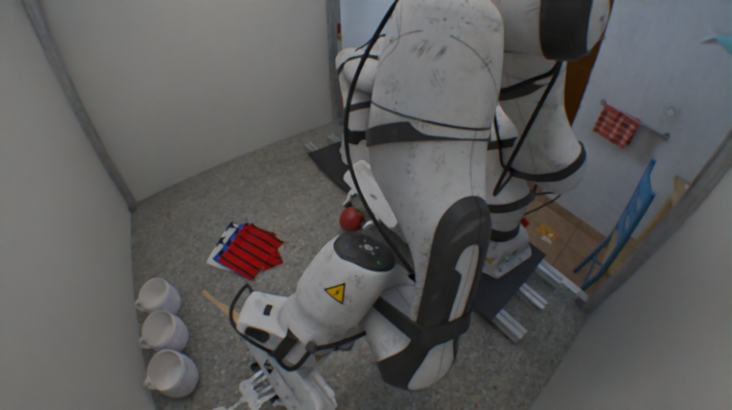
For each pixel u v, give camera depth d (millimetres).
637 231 1342
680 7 705
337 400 470
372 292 277
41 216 331
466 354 534
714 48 659
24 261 255
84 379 272
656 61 916
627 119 1137
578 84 2100
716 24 610
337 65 824
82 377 271
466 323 246
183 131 897
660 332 218
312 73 1105
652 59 930
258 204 893
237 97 965
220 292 646
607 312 446
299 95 1130
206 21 730
